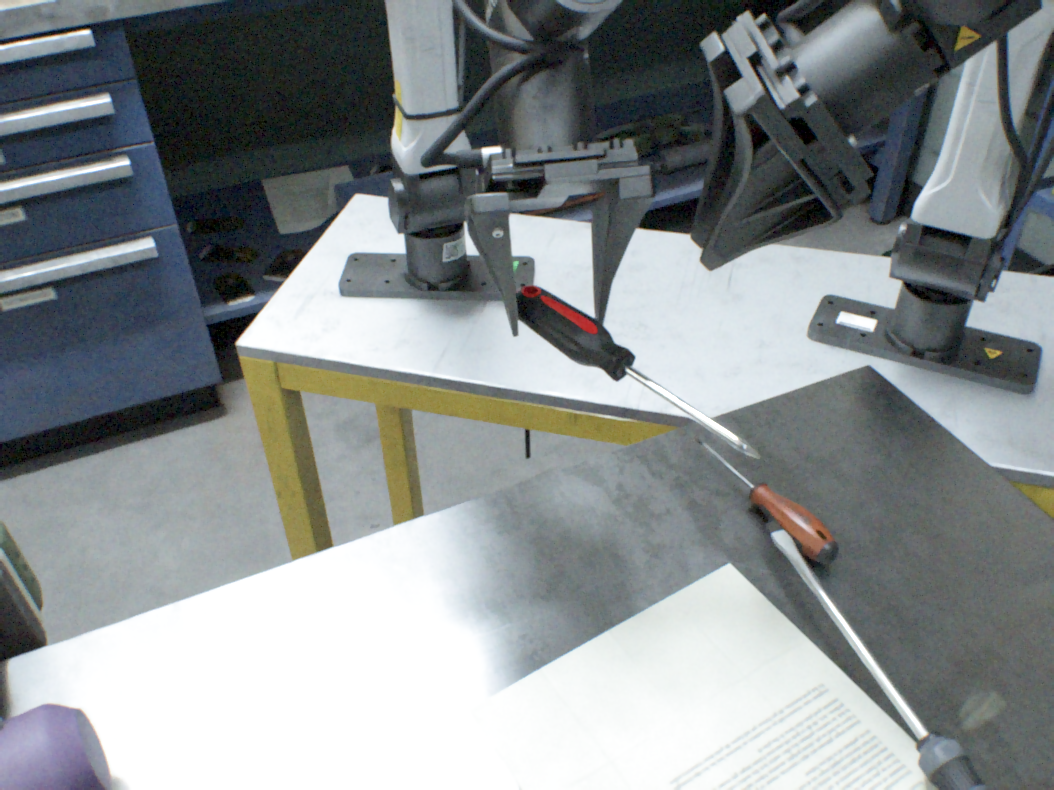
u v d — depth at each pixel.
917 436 0.793
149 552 1.850
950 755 0.553
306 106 2.501
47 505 1.946
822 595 0.647
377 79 2.538
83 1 1.510
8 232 1.697
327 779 0.581
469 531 0.724
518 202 0.596
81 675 0.638
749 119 0.502
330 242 1.104
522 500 0.746
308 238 2.277
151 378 1.981
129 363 1.941
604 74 2.814
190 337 1.963
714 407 0.883
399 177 0.948
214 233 2.298
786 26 0.556
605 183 0.556
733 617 0.662
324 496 1.949
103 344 1.894
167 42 2.276
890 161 2.570
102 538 1.878
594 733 0.599
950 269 0.832
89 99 1.609
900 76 0.484
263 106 2.456
